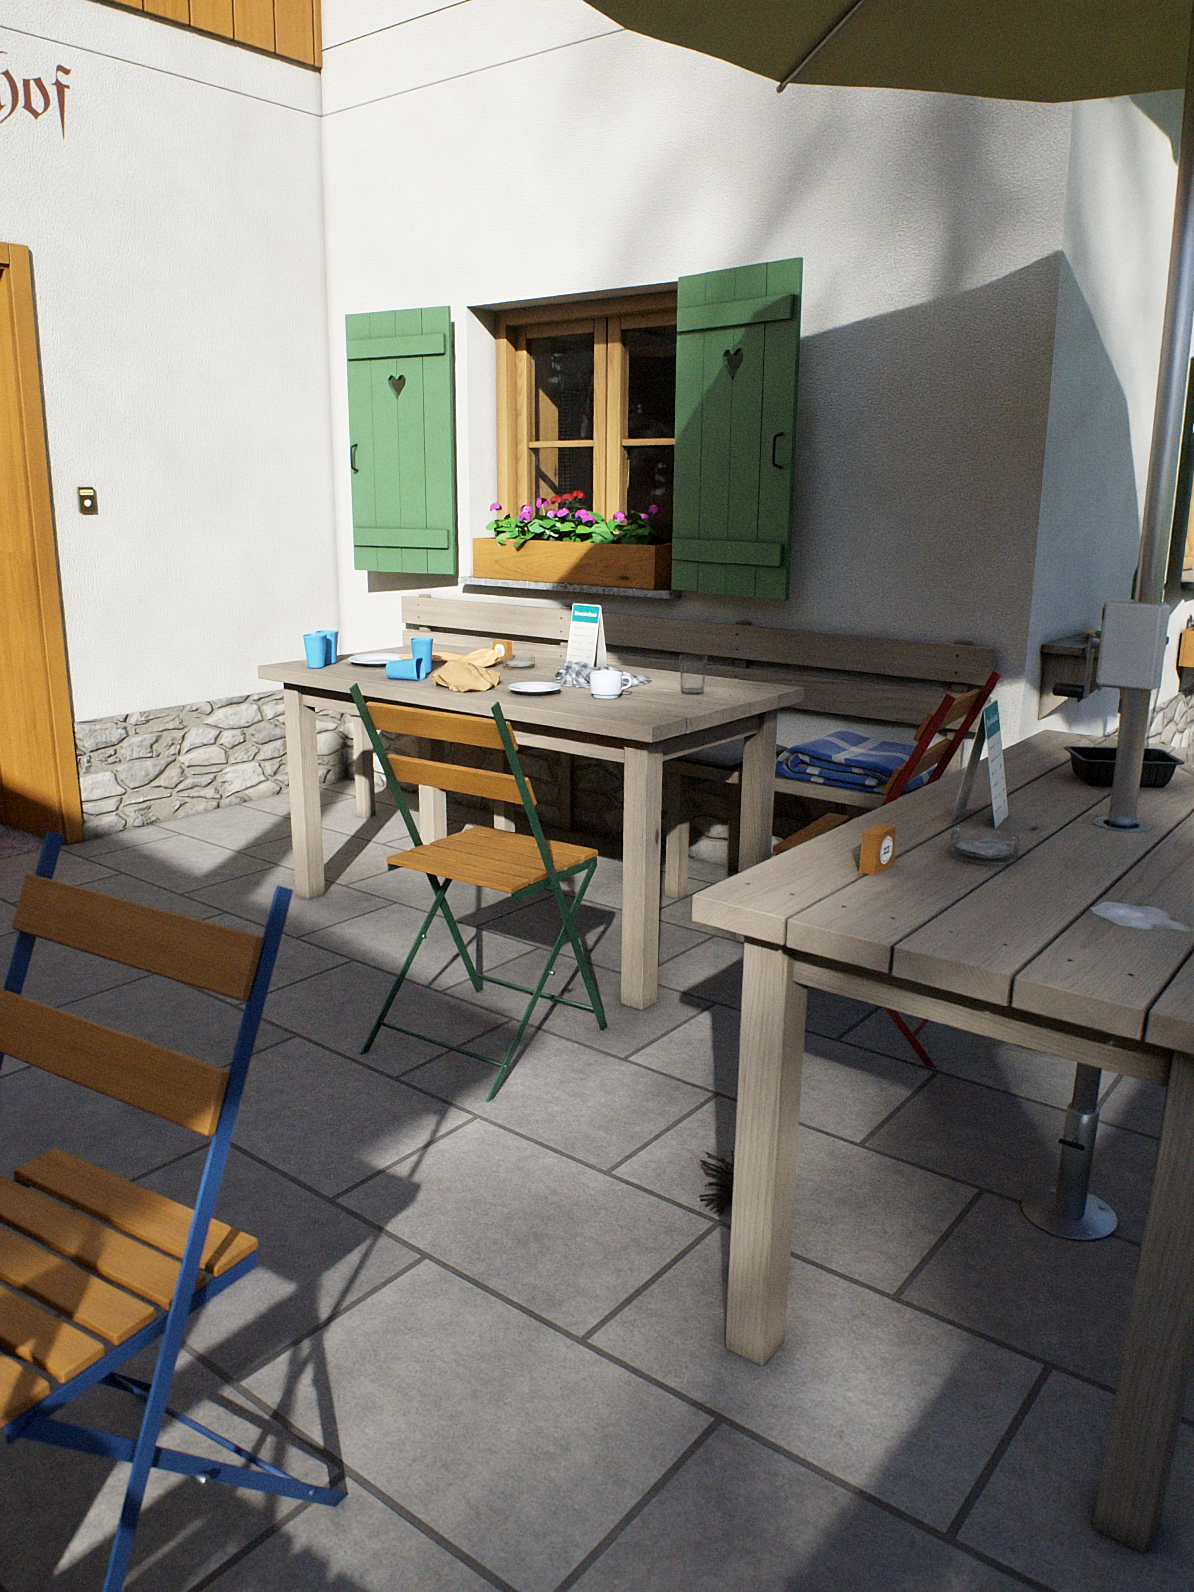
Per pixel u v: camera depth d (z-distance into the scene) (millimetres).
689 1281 1963
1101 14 2344
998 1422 1654
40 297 3922
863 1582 1403
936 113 3207
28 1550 1428
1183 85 2556
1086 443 3496
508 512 4677
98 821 4418
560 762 4537
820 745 3444
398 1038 2831
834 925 1495
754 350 3546
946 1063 2721
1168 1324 1358
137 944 1321
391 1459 1587
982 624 3422
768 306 3460
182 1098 1241
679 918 3638
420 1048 2782
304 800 3702
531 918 3630
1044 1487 1540
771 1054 1641
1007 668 3401
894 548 3543
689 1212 2154
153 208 4181
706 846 4187
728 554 3739
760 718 3257
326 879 3973
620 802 4391
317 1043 2801
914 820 1973
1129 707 1892
